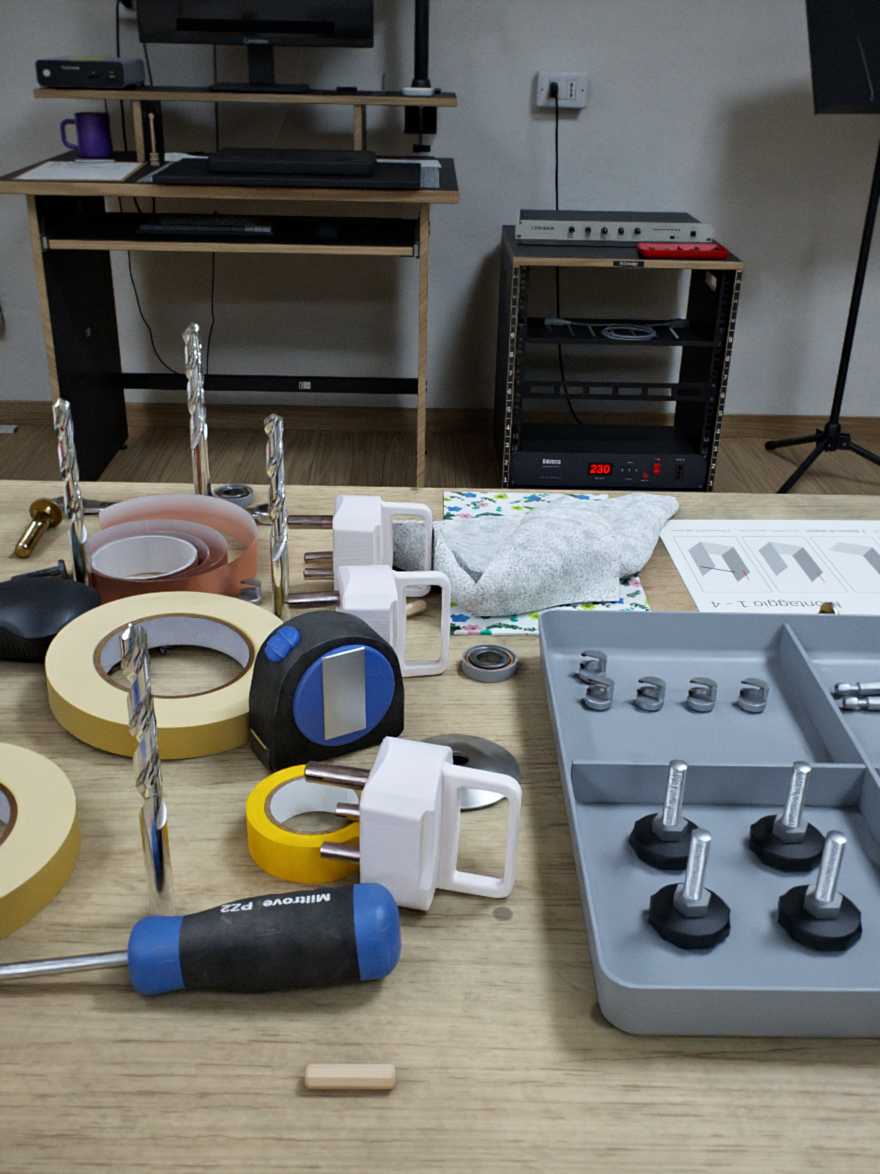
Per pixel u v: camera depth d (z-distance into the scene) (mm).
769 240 3099
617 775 523
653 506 815
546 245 2716
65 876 477
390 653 553
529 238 2796
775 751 570
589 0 2843
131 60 2668
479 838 509
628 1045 408
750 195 3048
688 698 603
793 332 3209
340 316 3184
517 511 844
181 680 624
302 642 533
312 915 416
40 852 466
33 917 459
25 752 528
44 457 3067
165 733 548
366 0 2608
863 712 604
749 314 3187
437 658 652
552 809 529
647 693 606
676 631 648
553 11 2853
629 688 621
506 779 446
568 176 3024
